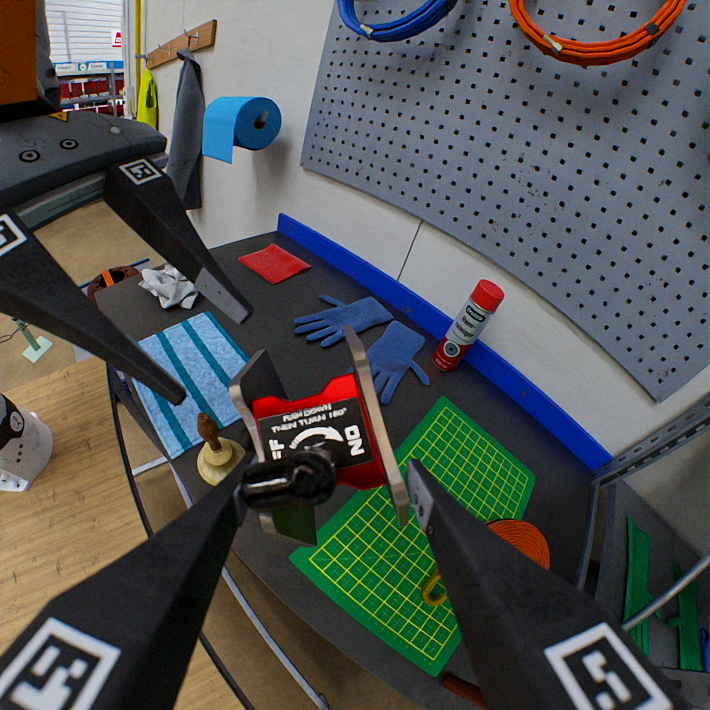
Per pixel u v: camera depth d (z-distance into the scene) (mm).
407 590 310
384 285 762
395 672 222
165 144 105
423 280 710
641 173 251
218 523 58
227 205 1168
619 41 143
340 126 607
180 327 548
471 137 444
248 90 735
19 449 280
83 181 73
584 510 439
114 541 309
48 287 55
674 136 187
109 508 342
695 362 285
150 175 92
